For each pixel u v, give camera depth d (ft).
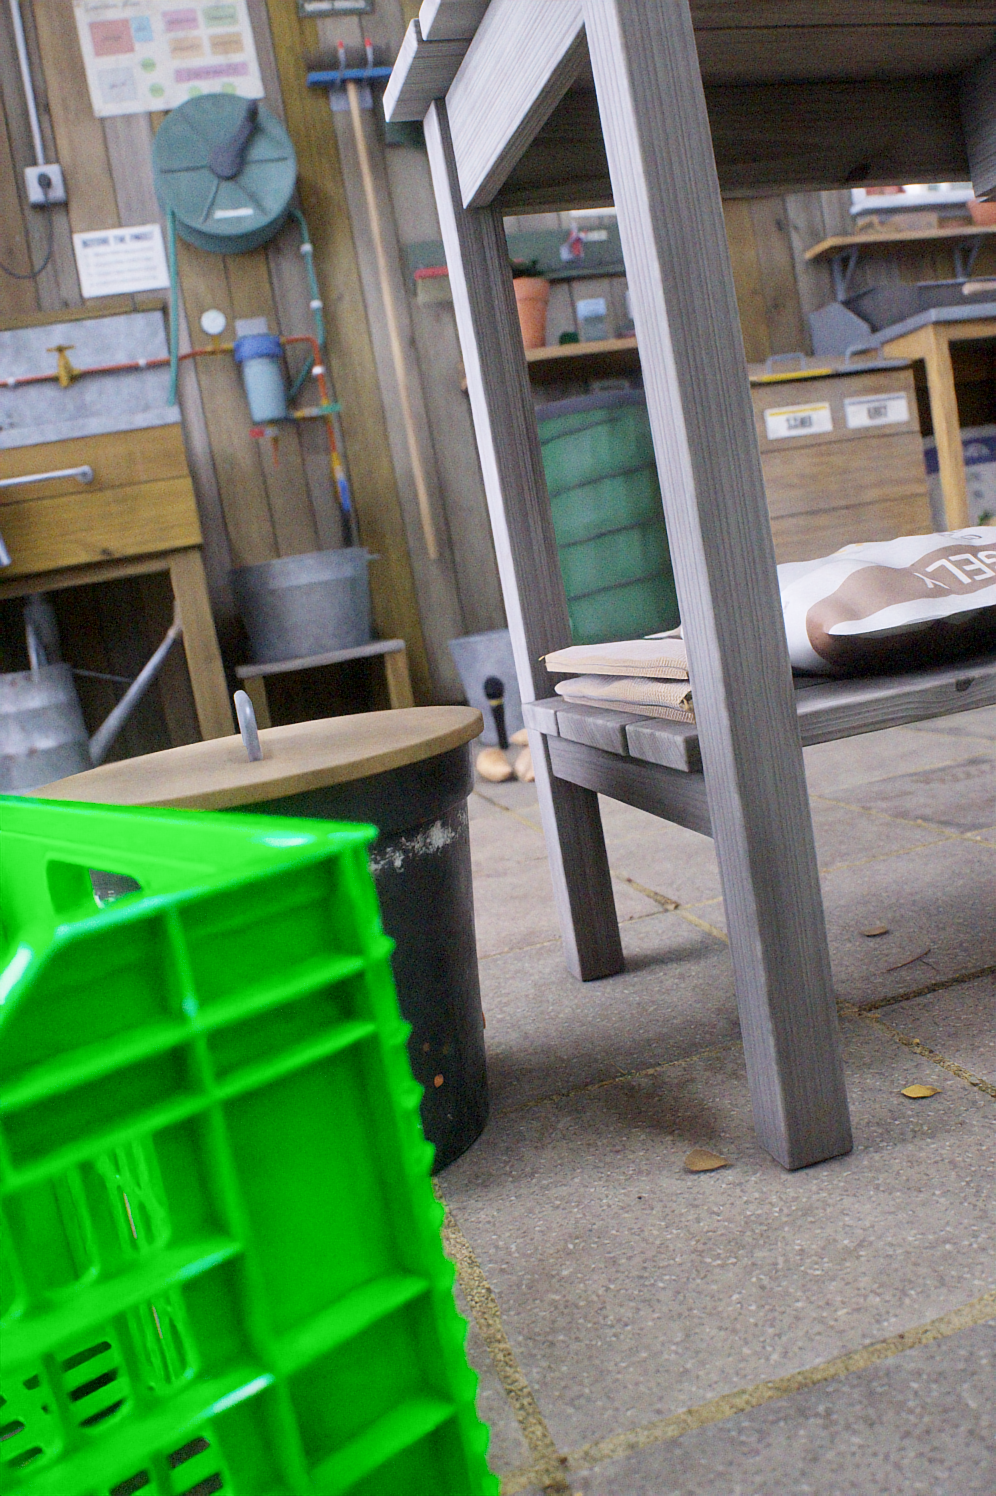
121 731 10.174
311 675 10.550
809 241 11.396
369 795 2.280
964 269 11.852
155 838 1.312
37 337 9.665
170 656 10.225
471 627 10.880
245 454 10.238
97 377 9.816
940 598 2.572
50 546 8.189
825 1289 1.897
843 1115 2.285
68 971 0.881
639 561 9.789
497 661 8.808
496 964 3.857
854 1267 1.941
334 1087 1.046
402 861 2.374
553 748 3.391
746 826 2.177
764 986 2.219
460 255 3.257
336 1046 0.994
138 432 8.271
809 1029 2.248
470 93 2.972
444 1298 1.114
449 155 3.224
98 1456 0.878
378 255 10.192
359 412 10.451
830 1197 2.165
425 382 10.578
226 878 0.931
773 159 3.502
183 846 1.258
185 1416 0.913
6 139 9.506
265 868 0.953
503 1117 2.741
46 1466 0.872
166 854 1.297
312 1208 1.025
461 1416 1.074
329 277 10.281
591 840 3.503
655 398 2.163
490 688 8.585
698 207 2.052
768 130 3.491
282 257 10.167
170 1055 0.947
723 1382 1.721
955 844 4.291
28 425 9.711
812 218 11.384
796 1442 1.568
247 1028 0.992
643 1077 2.822
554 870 3.576
